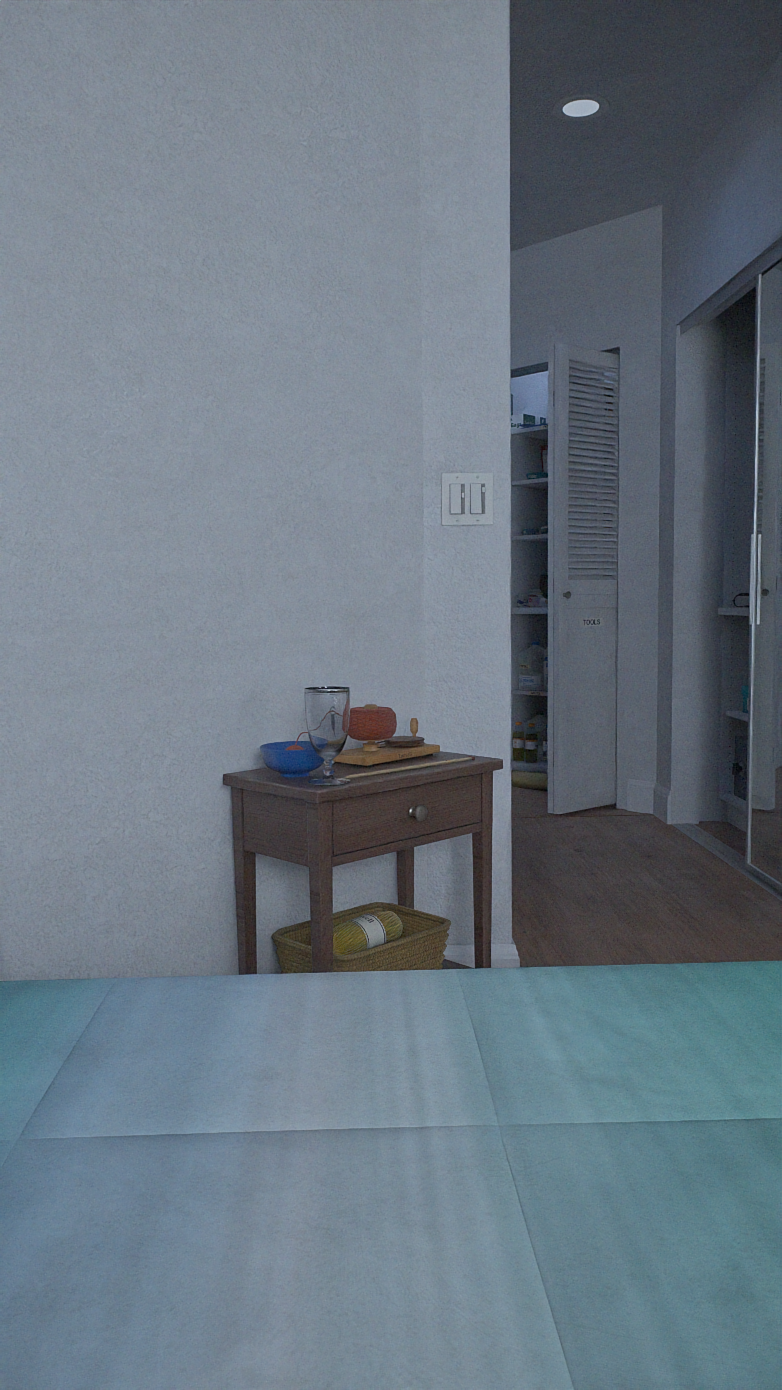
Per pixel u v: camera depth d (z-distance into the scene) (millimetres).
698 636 4359
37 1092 689
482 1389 425
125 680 1885
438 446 2375
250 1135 630
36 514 1752
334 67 2136
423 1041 762
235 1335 458
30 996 859
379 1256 512
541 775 5263
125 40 1814
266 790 1922
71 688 1813
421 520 2384
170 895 1976
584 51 3165
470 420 2372
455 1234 529
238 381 2017
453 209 2329
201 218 1939
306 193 2104
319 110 2115
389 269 2272
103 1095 684
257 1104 669
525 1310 472
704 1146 611
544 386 5800
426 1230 533
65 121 1748
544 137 3751
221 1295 485
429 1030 781
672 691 4376
